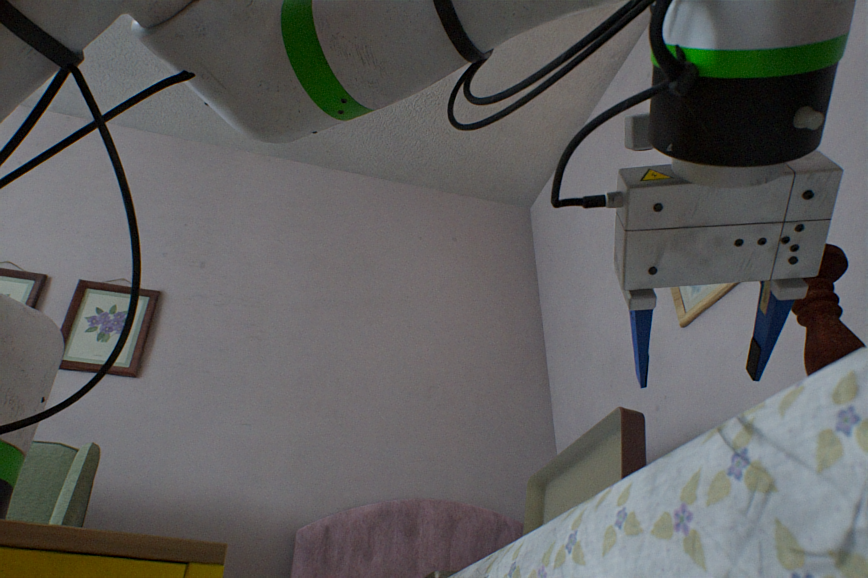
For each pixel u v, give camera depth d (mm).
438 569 1940
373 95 556
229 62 542
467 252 2757
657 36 328
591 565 303
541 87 383
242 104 577
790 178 398
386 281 2551
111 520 1825
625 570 275
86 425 1941
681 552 243
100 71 2360
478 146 2679
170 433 1999
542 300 2708
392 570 1900
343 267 2527
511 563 400
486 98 442
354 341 2363
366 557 1899
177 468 1950
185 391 2083
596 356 2190
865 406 185
